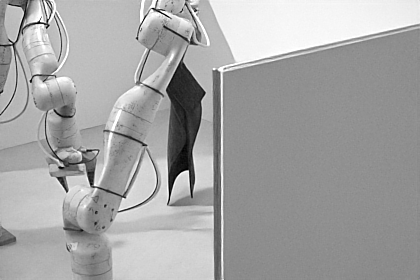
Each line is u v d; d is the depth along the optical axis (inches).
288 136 56.77
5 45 86.49
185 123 99.35
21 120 121.15
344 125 60.37
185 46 74.48
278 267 59.81
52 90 82.06
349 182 62.56
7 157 117.55
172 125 98.56
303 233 60.62
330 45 57.77
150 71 133.98
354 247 65.20
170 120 98.79
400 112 64.39
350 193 63.00
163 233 96.67
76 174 87.42
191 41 92.85
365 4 103.58
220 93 52.00
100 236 76.09
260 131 54.86
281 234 59.05
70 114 84.25
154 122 131.94
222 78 51.47
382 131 63.53
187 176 112.19
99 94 128.78
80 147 89.23
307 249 61.43
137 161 116.85
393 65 62.23
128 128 73.02
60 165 85.39
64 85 82.41
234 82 52.17
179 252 92.49
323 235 62.22
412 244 70.53
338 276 64.85
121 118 73.09
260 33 119.08
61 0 120.15
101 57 127.21
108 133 73.32
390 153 64.97
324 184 60.68
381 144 63.89
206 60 129.68
